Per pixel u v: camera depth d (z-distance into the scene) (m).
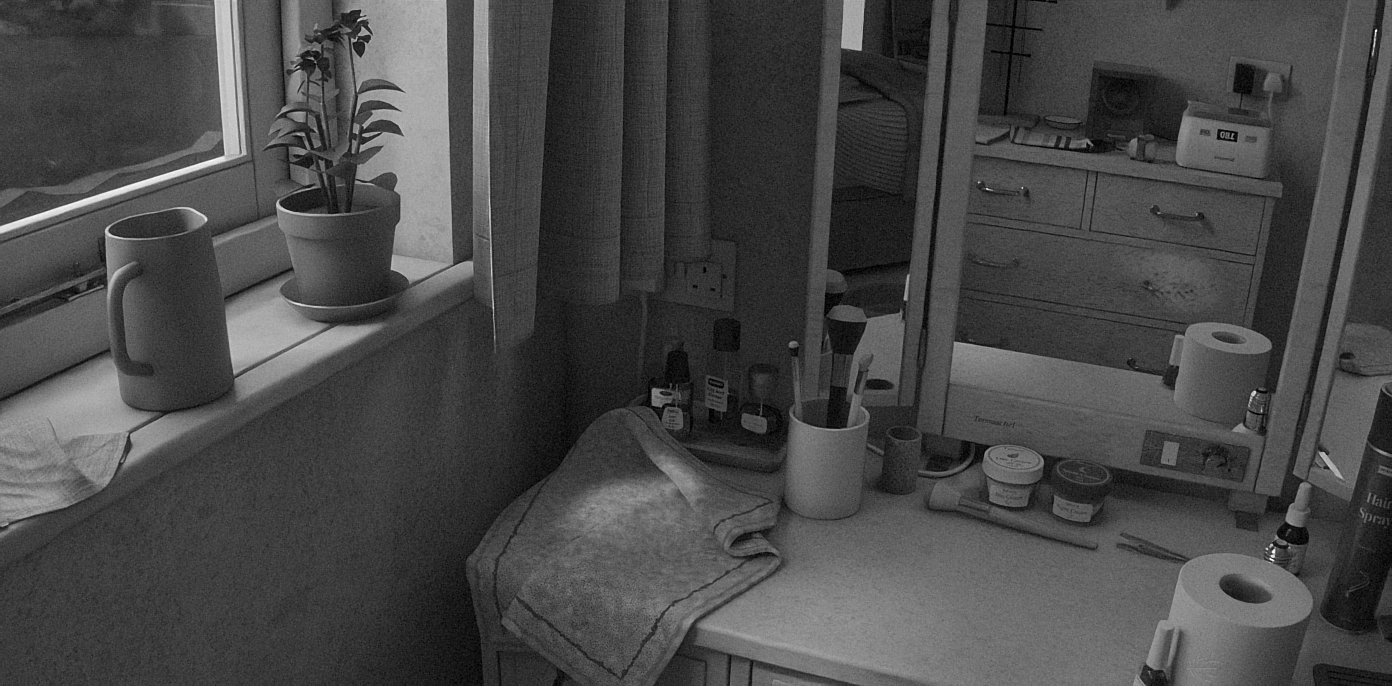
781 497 1.227
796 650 0.983
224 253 1.088
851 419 1.159
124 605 0.845
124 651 0.850
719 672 1.034
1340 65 1.018
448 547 1.303
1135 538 1.138
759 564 1.096
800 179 1.319
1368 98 1.071
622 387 1.495
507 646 1.082
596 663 1.035
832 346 1.193
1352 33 1.004
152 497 0.861
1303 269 1.092
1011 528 1.178
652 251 1.198
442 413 1.249
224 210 1.116
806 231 1.337
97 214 0.964
